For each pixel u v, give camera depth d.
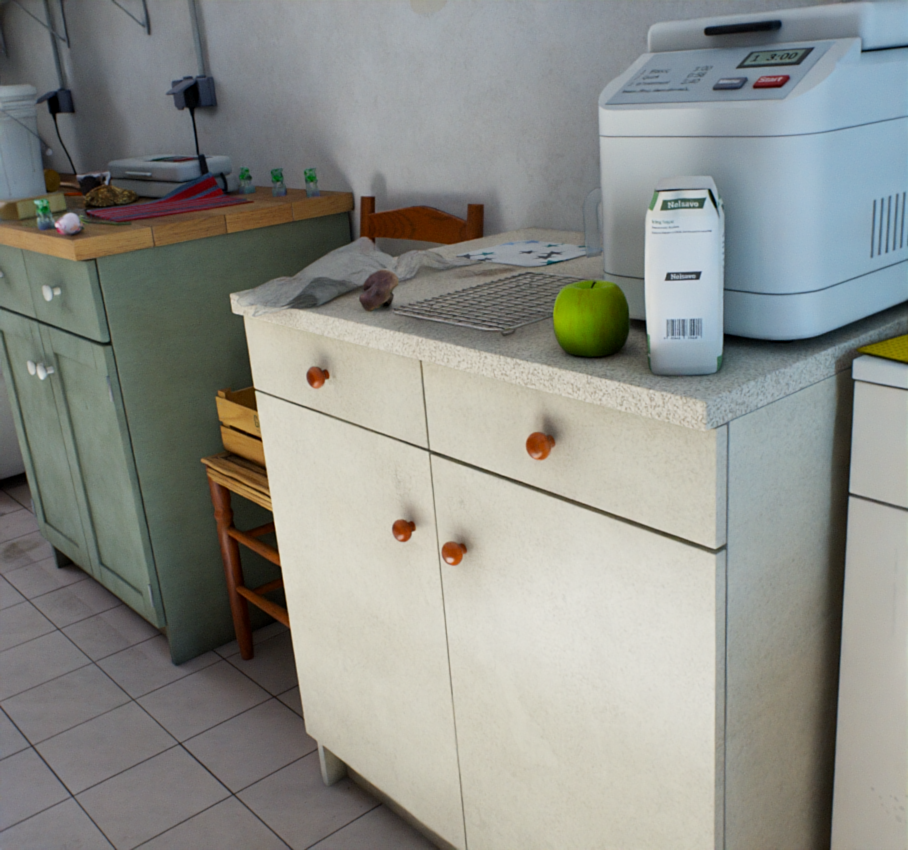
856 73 0.933
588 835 1.206
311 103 2.244
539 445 1.043
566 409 1.035
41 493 2.561
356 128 2.146
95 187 2.423
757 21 1.012
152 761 1.886
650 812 1.109
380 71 2.036
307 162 2.319
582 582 1.089
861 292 1.018
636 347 1.049
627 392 0.943
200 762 1.872
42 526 2.610
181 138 2.742
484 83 1.826
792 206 0.938
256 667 2.157
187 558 2.150
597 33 1.607
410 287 1.420
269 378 1.494
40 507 2.577
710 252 0.902
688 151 0.992
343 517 1.441
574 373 0.989
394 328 1.207
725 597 0.967
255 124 2.442
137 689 2.114
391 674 1.460
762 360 0.973
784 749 1.098
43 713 2.060
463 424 1.171
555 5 1.656
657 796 1.093
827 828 1.208
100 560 2.337
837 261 0.978
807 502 1.022
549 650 1.166
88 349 2.004
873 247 1.015
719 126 0.959
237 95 2.467
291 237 2.150
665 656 1.024
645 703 1.066
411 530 1.294
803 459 1.000
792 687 1.081
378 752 1.558
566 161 1.729
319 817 1.708
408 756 1.489
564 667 1.153
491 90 1.817
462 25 1.827
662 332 0.933
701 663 0.989
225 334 2.099
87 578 2.615
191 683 2.119
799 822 1.157
